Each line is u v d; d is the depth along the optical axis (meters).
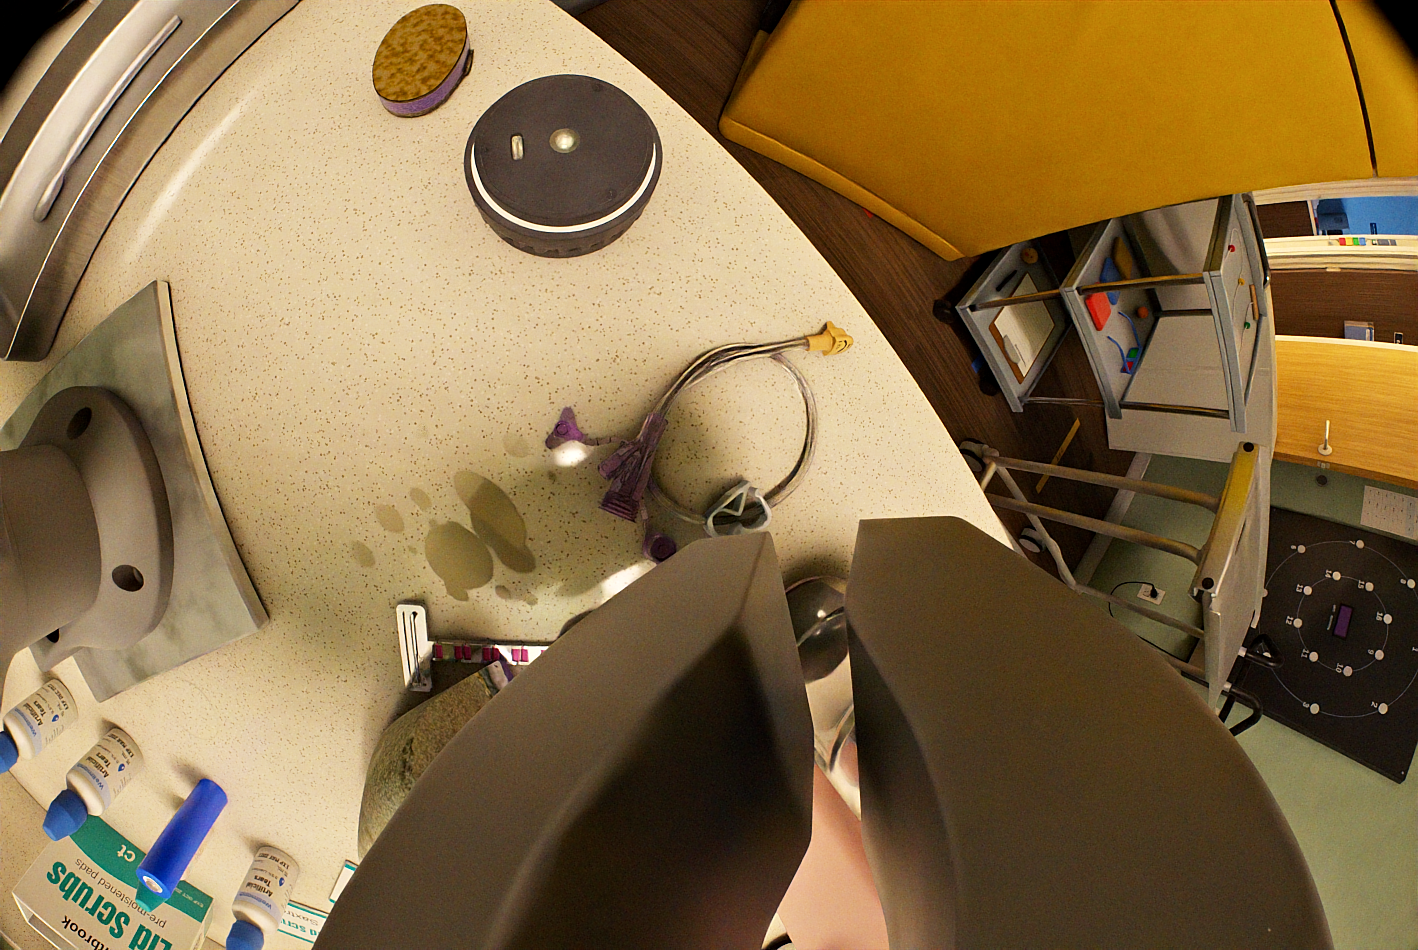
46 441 0.050
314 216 0.100
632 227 0.139
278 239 0.097
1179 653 1.195
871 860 0.071
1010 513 1.515
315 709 0.136
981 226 0.944
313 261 0.104
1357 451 0.698
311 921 0.146
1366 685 0.496
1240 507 0.455
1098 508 1.758
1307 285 1.268
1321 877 0.359
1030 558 1.622
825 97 0.685
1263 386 0.893
